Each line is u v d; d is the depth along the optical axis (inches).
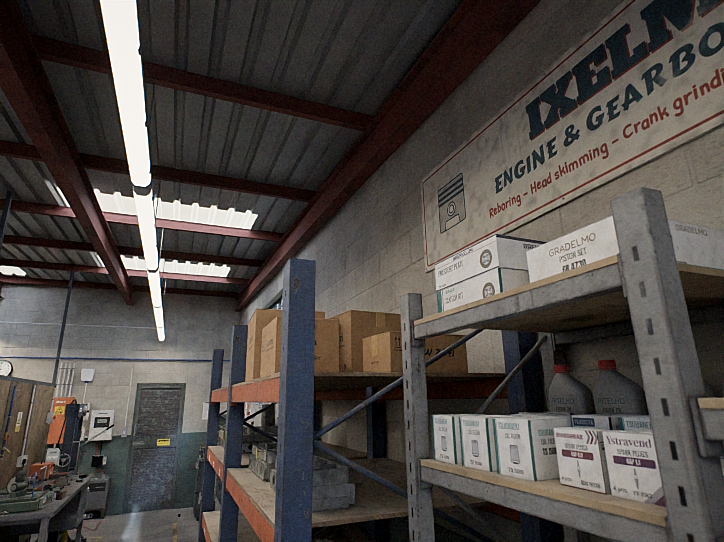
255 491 61.41
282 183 157.27
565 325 47.90
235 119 118.89
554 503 27.82
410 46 91.22
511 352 58.05
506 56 70.35
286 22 85.10
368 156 115.11
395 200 103.40
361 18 84.18
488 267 39.84
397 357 55.22
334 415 128.02
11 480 147.19
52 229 200.42
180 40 91.37
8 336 284.90
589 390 46.31
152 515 278.70
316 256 160.90
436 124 88.93
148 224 106.56
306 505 42.28
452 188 80.35
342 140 126.73
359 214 124.41
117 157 136.21
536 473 31.34
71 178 128.36
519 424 32.85
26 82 88.40
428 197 88.14
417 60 97.12
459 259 44.01
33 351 287.88
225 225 199.68
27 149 128.15
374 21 86.60
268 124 118.82
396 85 105.31
